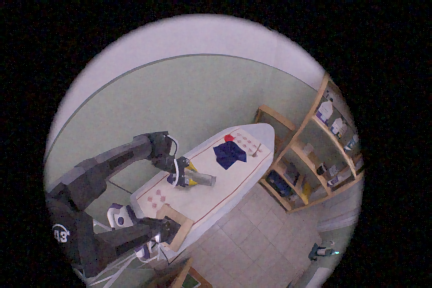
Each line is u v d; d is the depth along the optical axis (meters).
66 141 0.120
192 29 0.110
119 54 0.082
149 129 0.391
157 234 0.219
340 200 0.632
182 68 0.262
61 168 0.132
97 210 0.401
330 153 0.480
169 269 0.928
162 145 0.264
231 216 1.226
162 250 0.356
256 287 0.729
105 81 0.126
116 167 0.121
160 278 0.738
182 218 0.405
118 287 0.301
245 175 0.499
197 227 0.402
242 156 0.547
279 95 0.649
